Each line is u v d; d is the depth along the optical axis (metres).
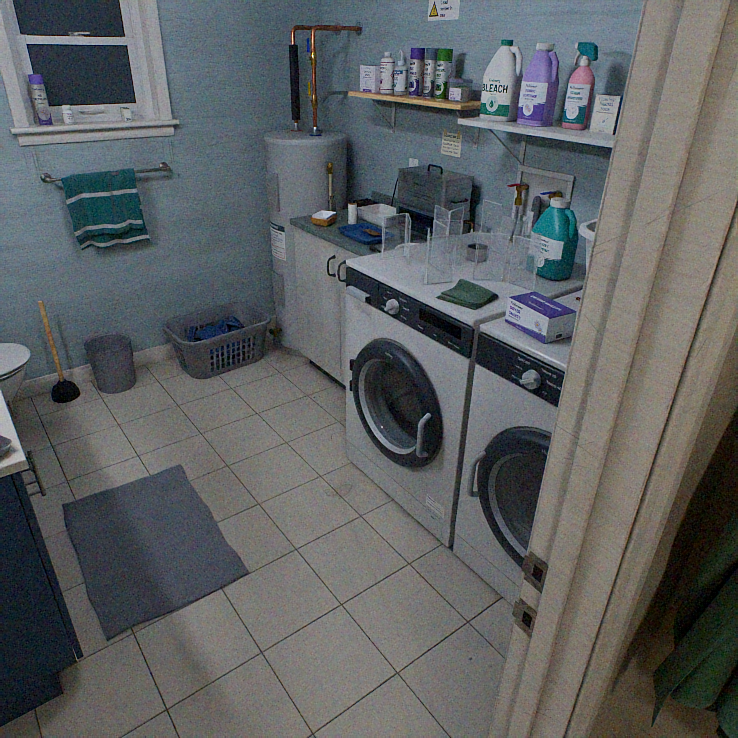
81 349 3.213
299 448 2.791
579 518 0.727
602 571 0.735
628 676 1.010
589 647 0.792
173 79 2.946
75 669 1.795
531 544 0.829
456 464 2.035
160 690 1.741
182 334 3.467
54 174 2.799
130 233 3.071
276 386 3.287
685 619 0.875
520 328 1.709
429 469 2.178
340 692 1.746
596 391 0.654
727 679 0.754
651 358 0.601
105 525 2.314
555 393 1.581
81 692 1.732
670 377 0.590
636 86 0.538
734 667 0.744
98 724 1.653
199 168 3.204
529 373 1.610
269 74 3.228
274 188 3.181
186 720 1.666
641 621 0.906
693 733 1.012
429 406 2.010
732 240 0.513
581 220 2.310
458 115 2.500
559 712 0.883
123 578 2.088
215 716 1.677
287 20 3.169
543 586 0.832
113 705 1.700
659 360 0.594
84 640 1.882
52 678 1.682
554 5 2.154
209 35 2.964
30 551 1.480
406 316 2.024
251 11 3.039
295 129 3.258
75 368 3.228
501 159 2.543
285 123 3.399
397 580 2.115
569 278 2.103
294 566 2.161
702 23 0.472
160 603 1.998
